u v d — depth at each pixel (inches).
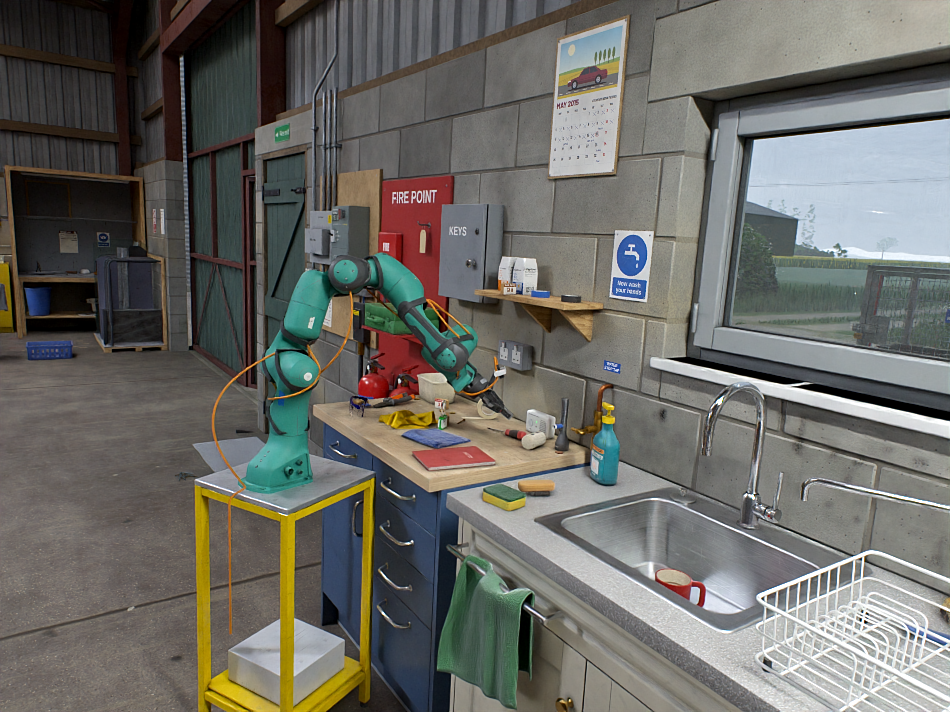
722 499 69.85
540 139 90.44
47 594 112.80
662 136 73.60
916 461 54.54
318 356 163.63
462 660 62.95
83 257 379.02
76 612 108.04
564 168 86.54
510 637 57.16
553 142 88.01
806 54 60.04
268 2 187.83
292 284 179.12
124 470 169.49
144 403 232.22
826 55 58.61
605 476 72.65
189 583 118.02
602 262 82.19
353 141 139.67
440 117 111.11
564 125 86.09
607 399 82.83
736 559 63.00
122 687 91.35
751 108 68.78
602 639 53.16
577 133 84.21
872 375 59.66
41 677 92.73
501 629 57.95
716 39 67.42
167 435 198.75
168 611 109.34
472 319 106.91
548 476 74.91
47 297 357.22
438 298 113.68
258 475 76.79
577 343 86.68
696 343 74.85
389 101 125.58
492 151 99.68
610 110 79.40
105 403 229.82
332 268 75.99
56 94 368.43
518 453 82.42
